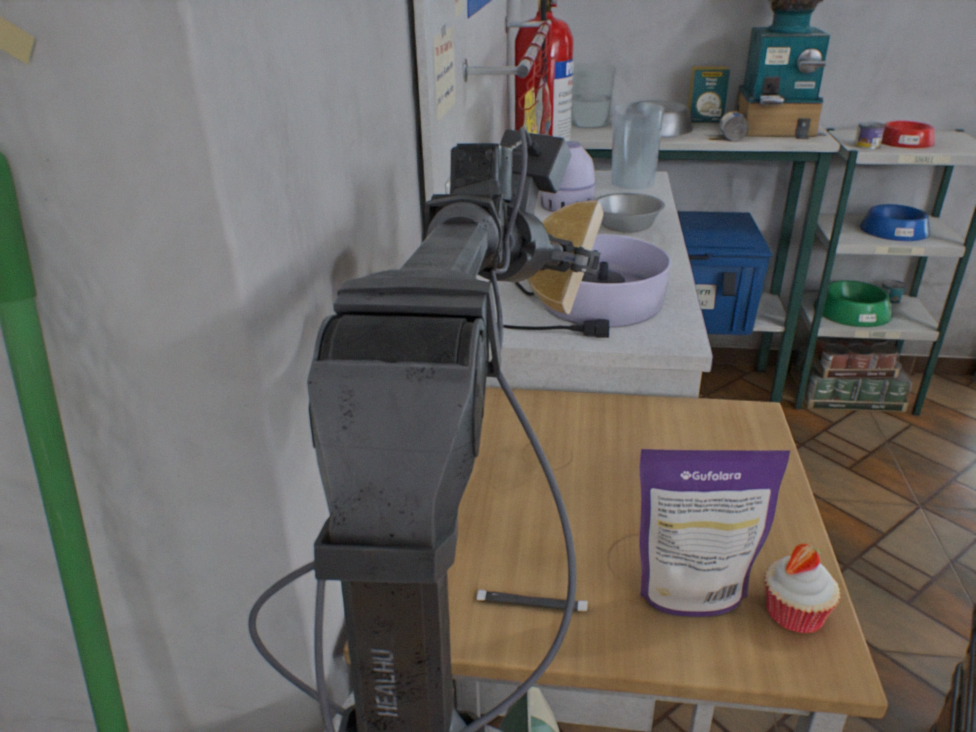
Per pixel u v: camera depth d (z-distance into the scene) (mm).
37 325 522
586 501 916
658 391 1134
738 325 2292
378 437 367
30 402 531
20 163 492
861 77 2240
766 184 2430
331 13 664
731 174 2429
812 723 729
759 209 2472
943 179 2319
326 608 730
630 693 753
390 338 381
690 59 2278
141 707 779
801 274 2254
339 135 700
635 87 2338
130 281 526
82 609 595
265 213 549
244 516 624
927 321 2362
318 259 662
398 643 393
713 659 719
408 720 417
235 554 648
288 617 679
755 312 2267
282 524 623
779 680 698
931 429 2385
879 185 2385
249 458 592
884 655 1670
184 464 604
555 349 1116
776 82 2064
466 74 1210
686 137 2145
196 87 453
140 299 532
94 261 522
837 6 2159
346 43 707
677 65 2291
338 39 685
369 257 816
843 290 2482
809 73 2045
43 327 556
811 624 735
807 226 2181
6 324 511
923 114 2267
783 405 2520
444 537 375
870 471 2215
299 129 604
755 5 2185
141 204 495
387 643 394
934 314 2568
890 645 1692
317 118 643
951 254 2179
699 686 696
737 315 2266
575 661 720
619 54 2298
